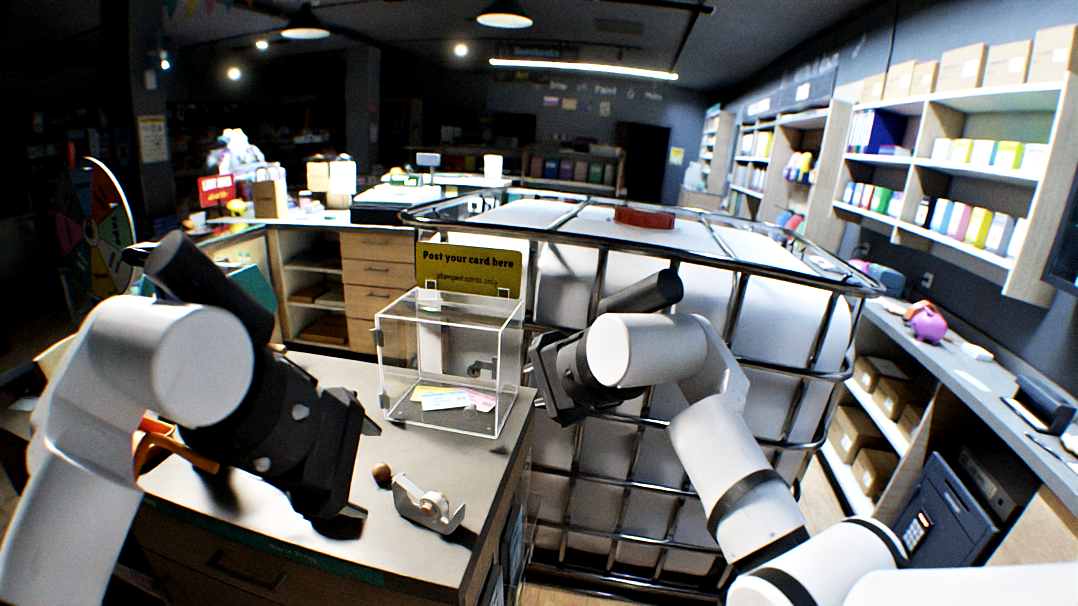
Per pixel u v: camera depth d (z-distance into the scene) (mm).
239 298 271
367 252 2483
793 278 949
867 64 2752
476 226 1022
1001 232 1392
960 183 1824
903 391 1856
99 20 3013
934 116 1773
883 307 1983
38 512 160
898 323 1812
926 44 2001
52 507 165
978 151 1499
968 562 1168
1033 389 1088
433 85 9277
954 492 1321
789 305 1032
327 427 370
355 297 2629
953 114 1742
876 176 2688
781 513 328
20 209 4299
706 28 4379
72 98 4562
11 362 2428
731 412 378
